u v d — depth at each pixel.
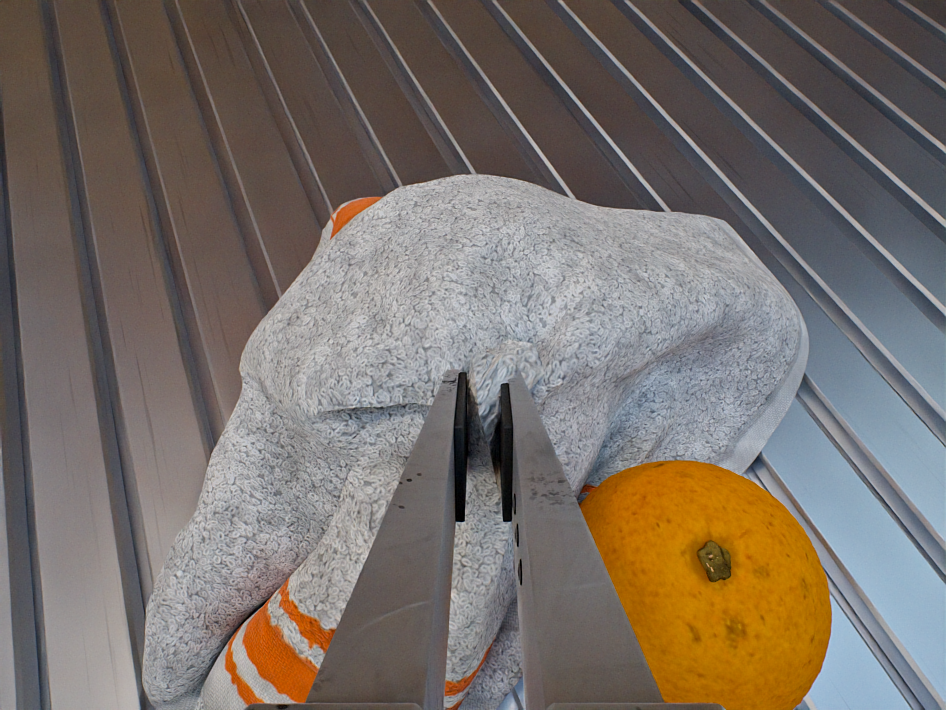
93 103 0.370
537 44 0.385
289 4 0.437
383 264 0.185
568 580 0.082
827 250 0.296
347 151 0.342
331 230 0.264
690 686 0.144
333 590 0.159
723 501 0.159
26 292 0.299
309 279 0.197
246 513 0.189
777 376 0.244
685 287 0.199
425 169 0.333
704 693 0.144
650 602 0.148
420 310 0.168
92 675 0.214
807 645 0.147
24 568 0.239
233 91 0.371
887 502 0.245
